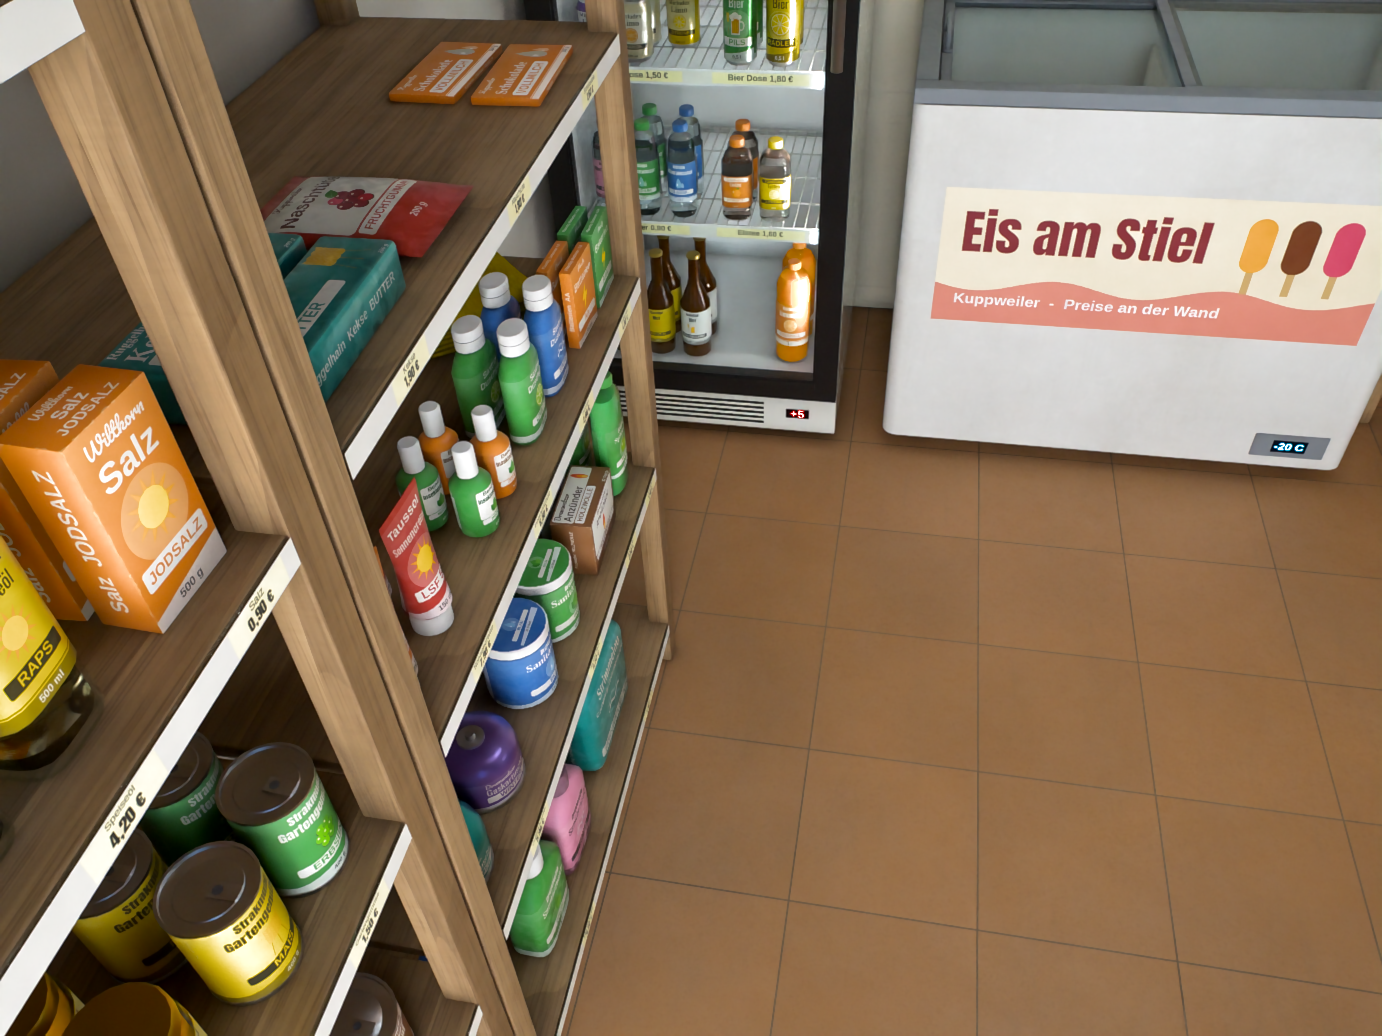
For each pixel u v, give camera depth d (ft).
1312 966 5.516
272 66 4.432
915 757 6.516
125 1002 2.361
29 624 1.792
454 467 4.045
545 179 7.862
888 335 9.748
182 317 1.976
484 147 3.709
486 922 3.904
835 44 6.366
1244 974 5.501
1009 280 7.422
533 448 4.298
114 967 2.719
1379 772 6.308
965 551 7.747
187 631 2.149
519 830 4.408
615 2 4.375
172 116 1.843
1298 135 6.452
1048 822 6.165
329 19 4.643
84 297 3.099
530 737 4.737
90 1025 2.329
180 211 1.885
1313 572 7.457
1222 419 7.844
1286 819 6.115
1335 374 7.442
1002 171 6.927
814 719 6.748
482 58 4.215
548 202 7.977
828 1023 5.413
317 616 2.513
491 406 4.286
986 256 7.336
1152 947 5.621
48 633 1.838
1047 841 6.080
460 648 3.562
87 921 2.558
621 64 4.544
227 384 2.072
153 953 2.724
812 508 8.142
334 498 2.514
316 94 4.110
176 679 2.061
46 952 1.741
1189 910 5.756
